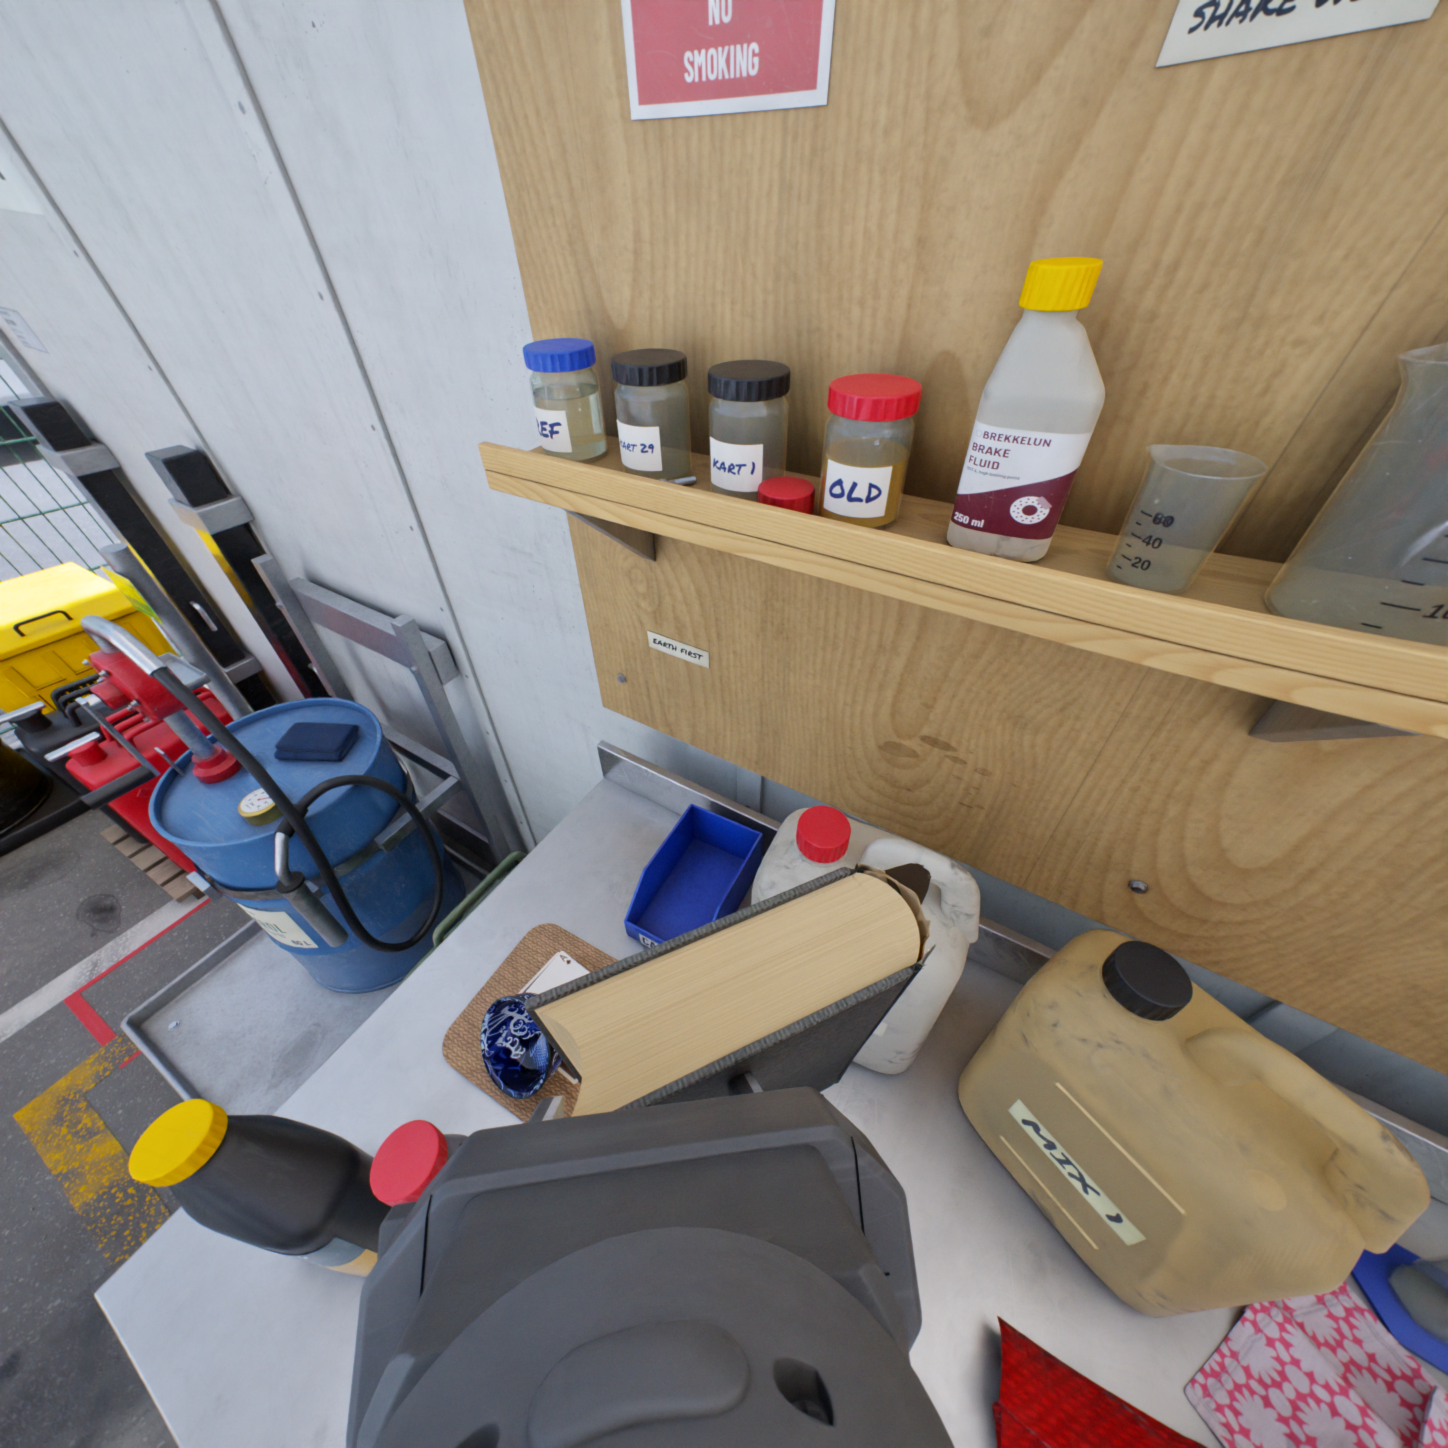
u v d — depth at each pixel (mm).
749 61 382
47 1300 1148
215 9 618
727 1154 138
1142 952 423
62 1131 1330
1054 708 516
